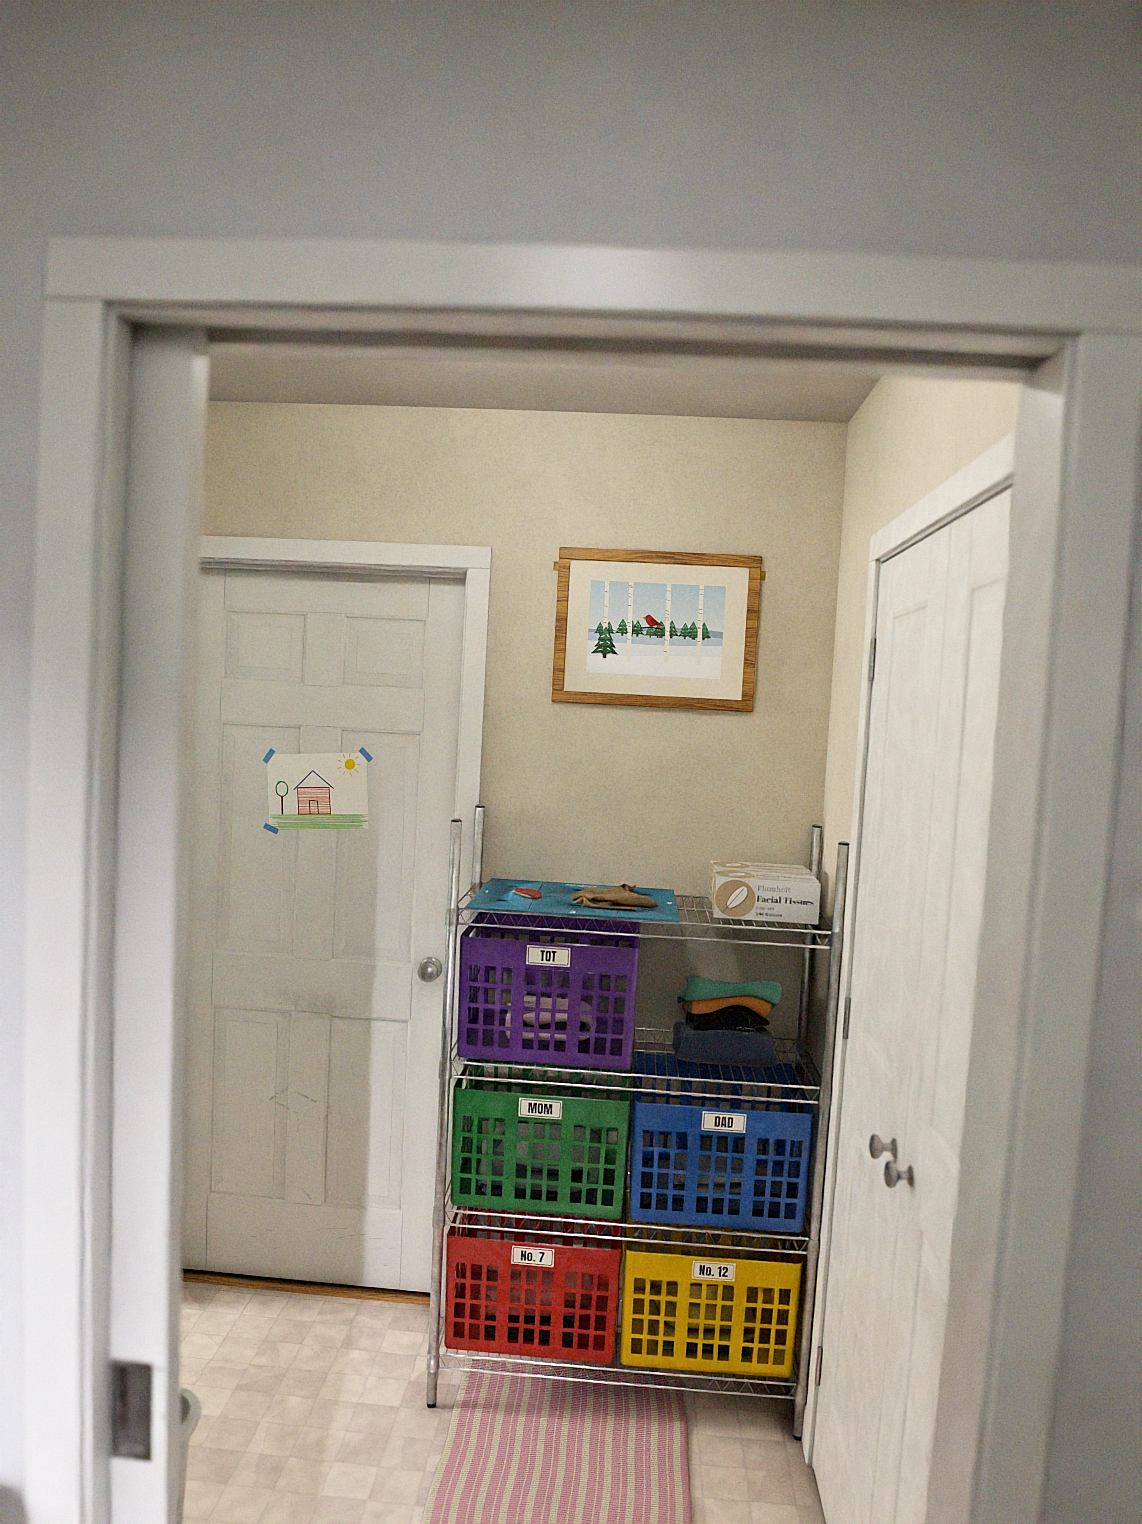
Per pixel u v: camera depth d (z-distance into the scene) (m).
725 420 2.668
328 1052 2.918
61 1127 0.973
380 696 2.850
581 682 2.720
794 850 2.718
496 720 2.748
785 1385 2.613
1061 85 0.877
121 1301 1.037
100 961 0.986
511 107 0.907
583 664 2.717
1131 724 0.903
